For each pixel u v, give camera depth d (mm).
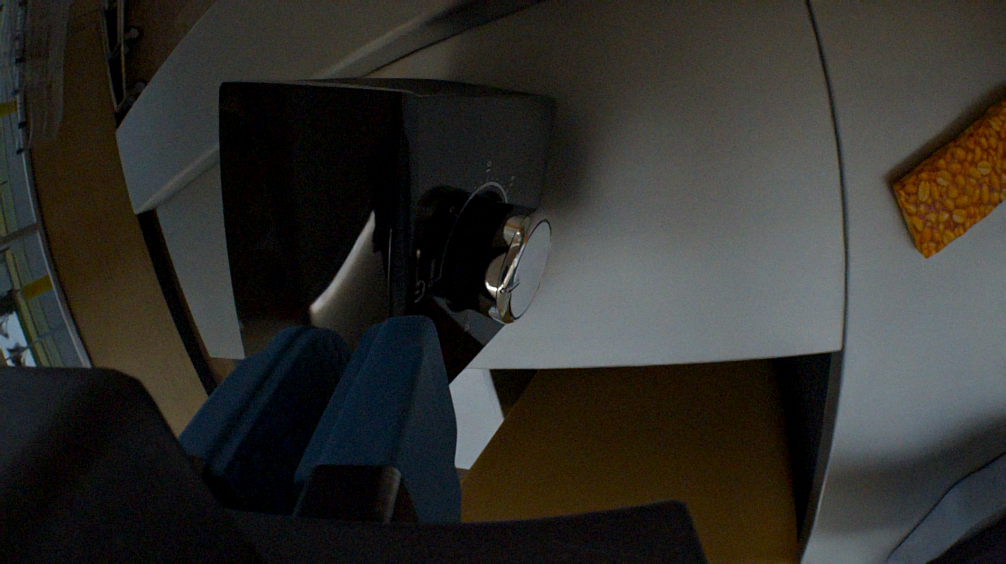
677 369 501
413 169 118
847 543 234
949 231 141
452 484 77
